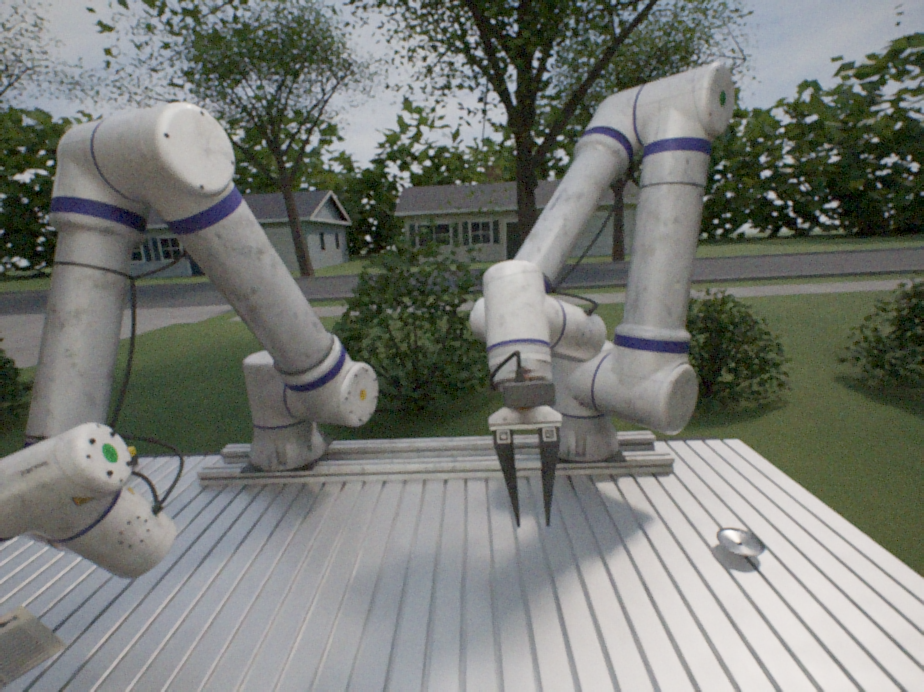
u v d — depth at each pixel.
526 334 0.668
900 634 0.665
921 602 0.725
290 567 0.868
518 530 0.943
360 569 0.854
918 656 0.631
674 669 0.630
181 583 0.842
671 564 0.826
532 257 0.904
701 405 3.174
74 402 0.694
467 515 1.003
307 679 0.642
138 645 0.712
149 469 1.291
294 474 1.171
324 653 0.693
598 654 0.658
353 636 0.709
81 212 0.695
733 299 3.249
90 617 0.772
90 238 0.710
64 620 0.772
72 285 0.698
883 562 0.806
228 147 0.725
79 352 0.699
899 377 3.367
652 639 0.678
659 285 0.938
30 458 0.548
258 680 0.645
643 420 0.972
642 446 1.252
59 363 0.688
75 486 0.550
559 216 0.929
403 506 1.049
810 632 0.684
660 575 0.802
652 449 1.253
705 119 0.869
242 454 1.296
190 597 0.806
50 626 0.758
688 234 0.921
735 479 1.091
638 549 0.869
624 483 1.098
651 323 0.952
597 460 1.116
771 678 0.616
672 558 0.841
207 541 0.958
